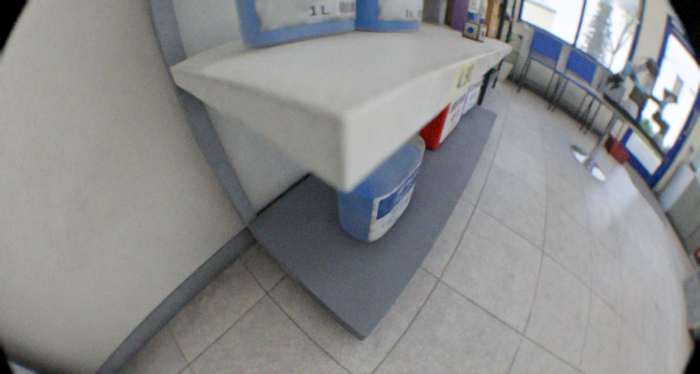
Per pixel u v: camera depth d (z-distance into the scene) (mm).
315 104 51
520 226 616
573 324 349
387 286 385
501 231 608
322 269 409
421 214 492
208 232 445
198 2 167
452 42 169
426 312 467
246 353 396
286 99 57
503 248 567
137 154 233
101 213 200
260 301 488
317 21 124
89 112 128
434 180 565
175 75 174
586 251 506
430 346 410
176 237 370
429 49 115
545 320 391
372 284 388
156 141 255
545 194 715
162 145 269
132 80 170
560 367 278
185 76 135
